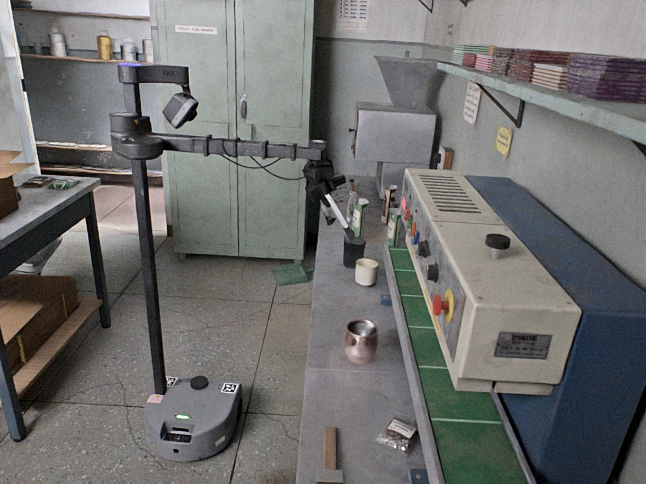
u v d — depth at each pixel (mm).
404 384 1227
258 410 2150
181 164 3144
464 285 808
